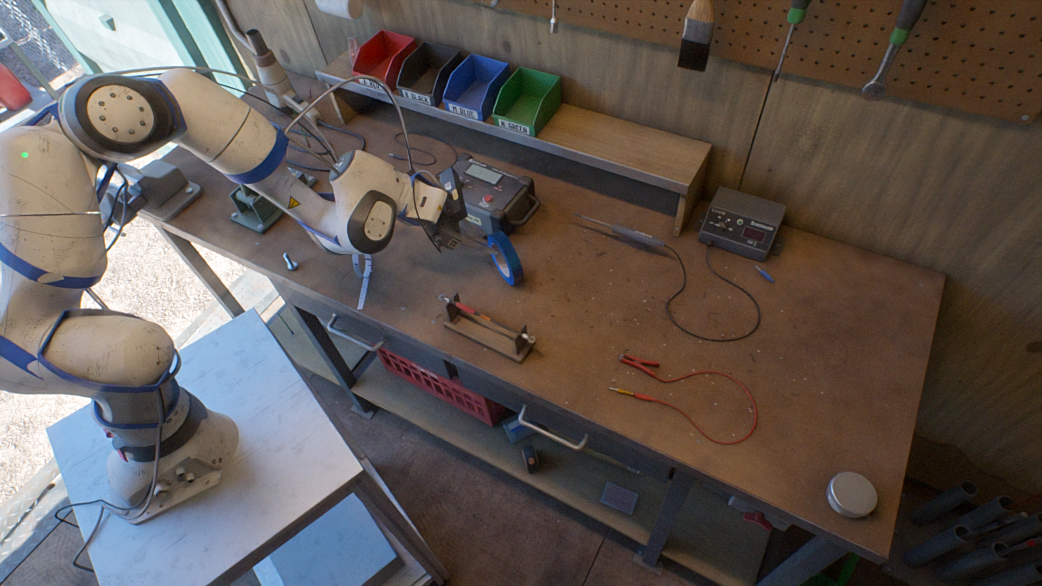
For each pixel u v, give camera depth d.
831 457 1.044
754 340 1.190
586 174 1.500
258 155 0.910
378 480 1.858
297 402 1.147
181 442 0.986
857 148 1.146
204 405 1.049
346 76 1.530
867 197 1.213
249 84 2.013
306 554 1.634
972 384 1.450
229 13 1.785
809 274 1.275
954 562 1.642
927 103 1.008
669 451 1.068
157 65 2.274
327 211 1.107
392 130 1.653
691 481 1.177
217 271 2.600
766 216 1.271
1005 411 1.464
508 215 1.350
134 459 0.979
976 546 1.752
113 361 0.779
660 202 1.427
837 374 1.135
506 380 1.177
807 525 0.998
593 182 1.482
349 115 1.678
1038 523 1.523
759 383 1.135
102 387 0.790
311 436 1.104
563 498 1.733
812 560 1.174
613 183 1.475
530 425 1.243
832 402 1.103
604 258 1.338
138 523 1.025
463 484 1.974
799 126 1.170
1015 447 1.539
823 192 1.253
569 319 1.248
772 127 1.199
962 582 1.708
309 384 1.508
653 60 1.218
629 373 1.165
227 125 0.874
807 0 0.925
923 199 1.159
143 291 2.560
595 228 1.392
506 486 1.961
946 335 1.377
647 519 1.684
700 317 1.230
